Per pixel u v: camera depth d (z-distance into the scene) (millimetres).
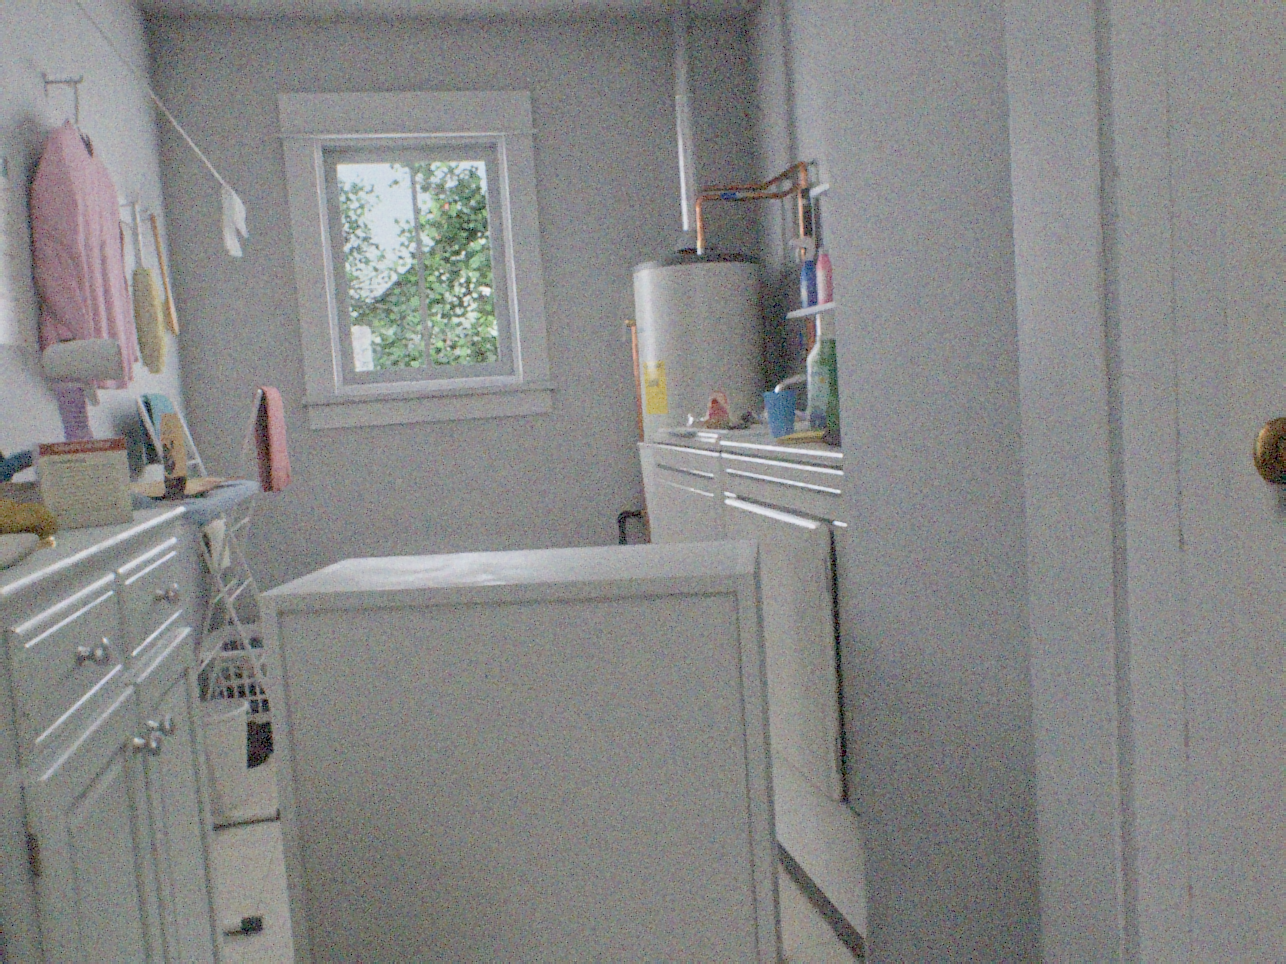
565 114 4271
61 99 2776
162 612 1590
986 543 1273
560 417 4344
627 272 4363
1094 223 966
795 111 3955
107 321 2744
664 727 1643
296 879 1722
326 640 1698
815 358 2348
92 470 1516
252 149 4038
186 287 4021
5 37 2392
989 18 1175
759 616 1751
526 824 1684
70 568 1164
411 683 1687
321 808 1725
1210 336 971
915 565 1460
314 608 1677
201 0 3806
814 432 2232
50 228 2435
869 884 1711
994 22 1166
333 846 1728
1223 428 980
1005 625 1247
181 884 1545
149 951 1351
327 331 4115
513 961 1707
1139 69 940
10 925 1001
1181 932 1006
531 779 1677
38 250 2433
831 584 1826
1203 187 960
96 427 2839
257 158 4044
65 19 2874
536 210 4250
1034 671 1133
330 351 4122
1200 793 1001
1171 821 996
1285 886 1051
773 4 4081
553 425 4341
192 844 1634
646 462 3641
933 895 1490
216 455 4081
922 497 1423
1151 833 992
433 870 1710
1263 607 1025
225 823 2795
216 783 2693
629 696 1646
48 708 1081
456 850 1703
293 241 4068
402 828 1711
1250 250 997
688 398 3909
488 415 4268
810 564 1861
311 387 4116
